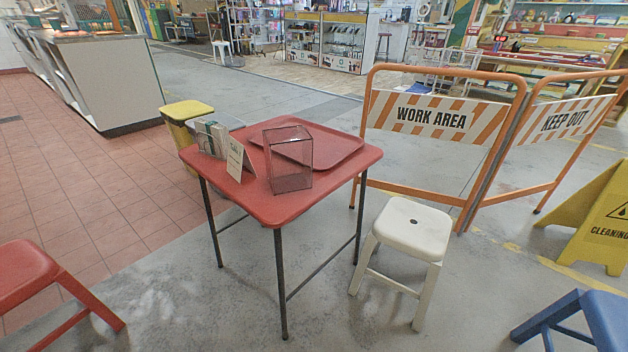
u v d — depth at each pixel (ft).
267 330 3.729
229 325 3.777
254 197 2.515
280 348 3.537
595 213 4.332
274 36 23.492
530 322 3.398
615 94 4.356
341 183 2.782
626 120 11.049
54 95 12.540
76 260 4.668
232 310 3.961
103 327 3.724
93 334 3.644
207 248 4.946
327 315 3.923
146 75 8.820
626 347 2.264
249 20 21.716
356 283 4.008
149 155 7.863
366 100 4.503
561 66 10.486
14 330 3.670
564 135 4.529
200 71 17.343
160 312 3.917
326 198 6.277
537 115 3.970
